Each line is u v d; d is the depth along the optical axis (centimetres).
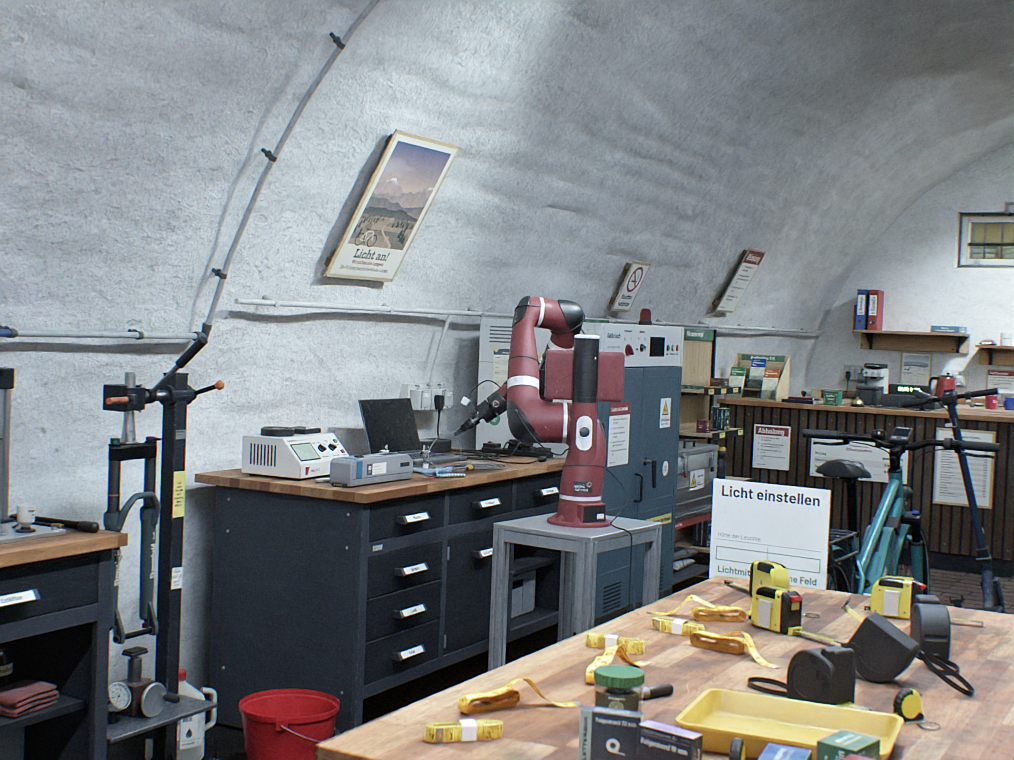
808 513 338.8
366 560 411.1
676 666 210.2
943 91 779.6
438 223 521.6
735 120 660.8
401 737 168.9
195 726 400.5
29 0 314.8
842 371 1049.0
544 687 194.9
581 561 398.9
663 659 214.4
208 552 460.1
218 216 416.3
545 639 541.7
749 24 563.7
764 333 934.1
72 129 350.7
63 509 398.6
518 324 439.9
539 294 622.1
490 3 440.8
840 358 1049.7
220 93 386.5
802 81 659.2
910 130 834.8
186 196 399.3
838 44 632.2
